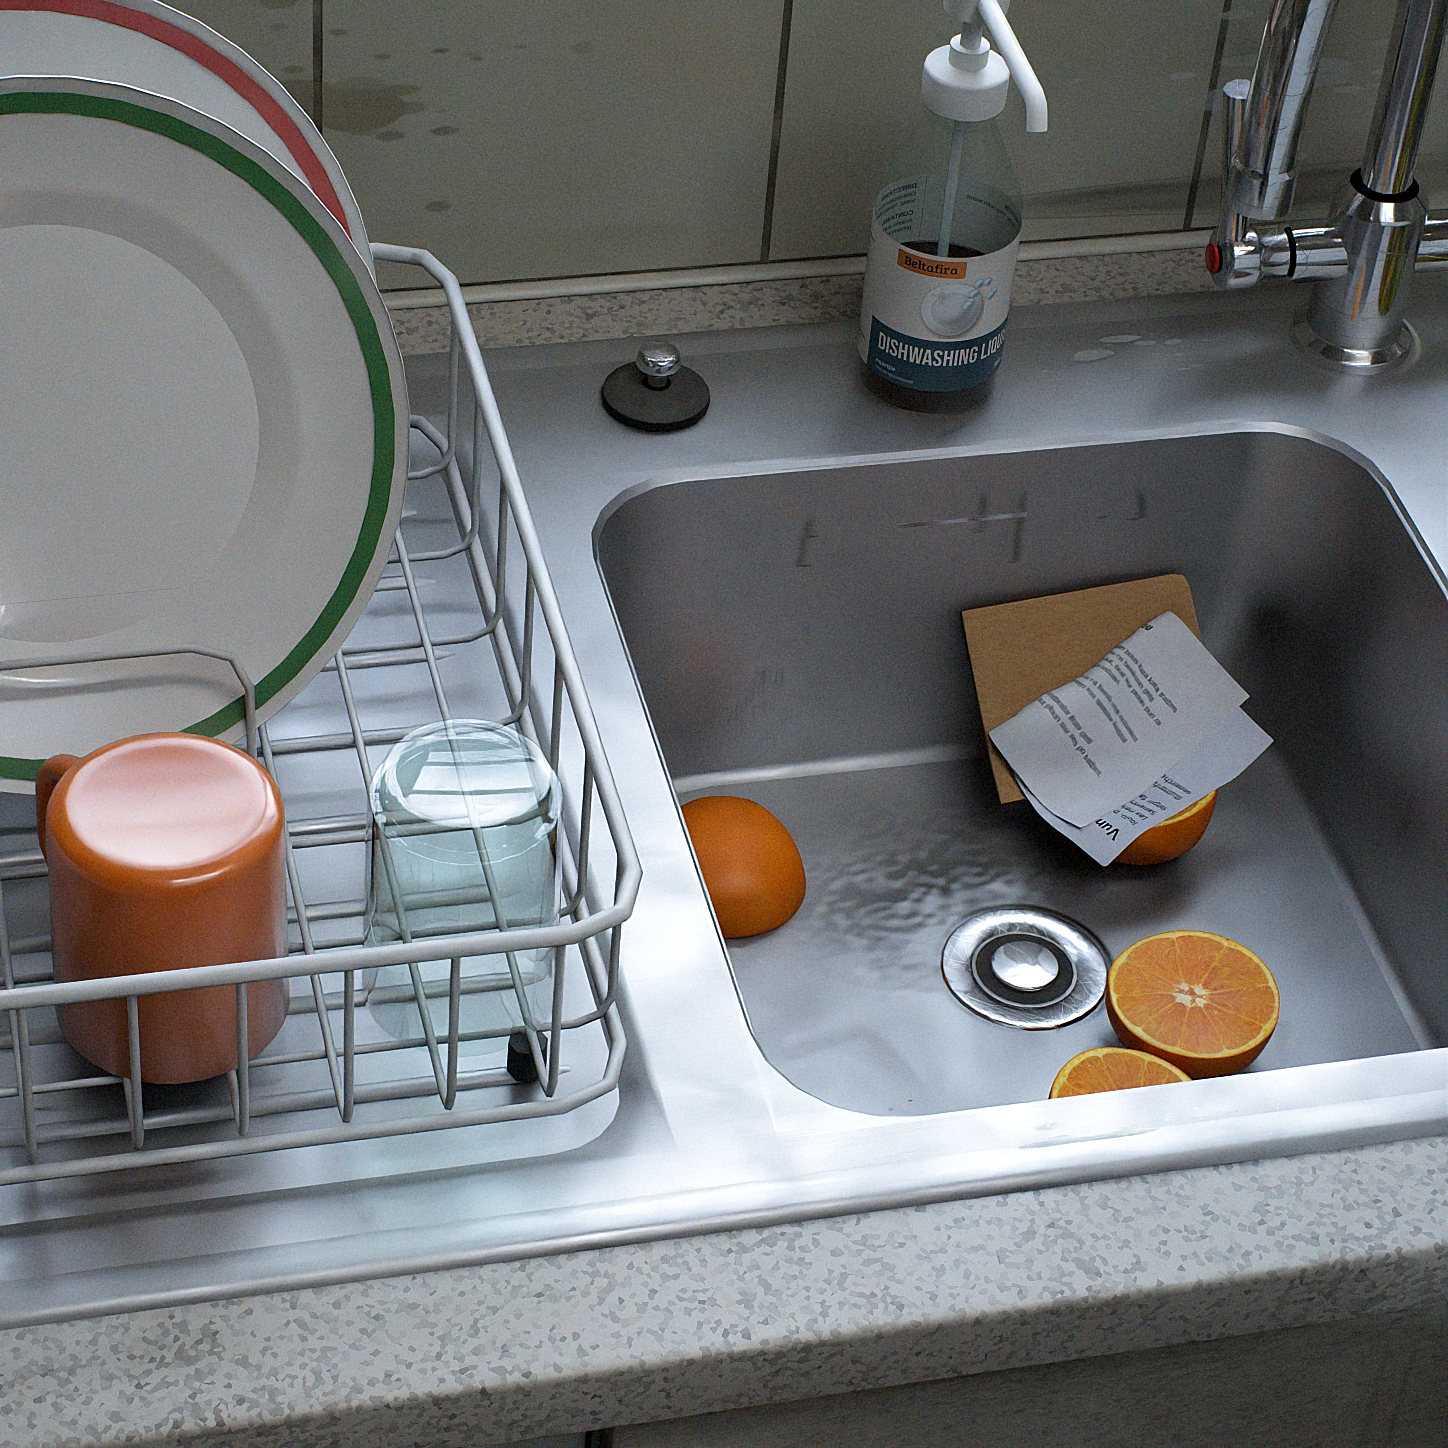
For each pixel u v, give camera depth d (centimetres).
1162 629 160.5
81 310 129.7
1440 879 152.3
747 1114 126.0
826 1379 120.6
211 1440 115.2
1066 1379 127.2
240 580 132.7
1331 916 159.0
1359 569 158.4
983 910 157.7
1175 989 150.5
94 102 126.7
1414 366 162.2
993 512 157.6
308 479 132.2
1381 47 163.9
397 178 156.3
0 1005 114.1
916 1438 127.5
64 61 132.5
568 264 161.3
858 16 156.3
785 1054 150.5
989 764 164.8
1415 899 154.6
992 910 157.8
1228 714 160.3
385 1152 124.3
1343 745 160.7
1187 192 166.7
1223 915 158.6
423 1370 117.1
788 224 162.7
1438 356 162.9
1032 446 156.1
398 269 159.4
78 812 119.3
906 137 161.0
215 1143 121.1
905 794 162.9
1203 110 163.9
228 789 120.7
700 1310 119.7
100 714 132.2
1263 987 150.9
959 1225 123.2
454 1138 125.0
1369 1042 153.5
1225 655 165.3
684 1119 125.6
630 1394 118.7
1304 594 162.0
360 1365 117.0
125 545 132.0
